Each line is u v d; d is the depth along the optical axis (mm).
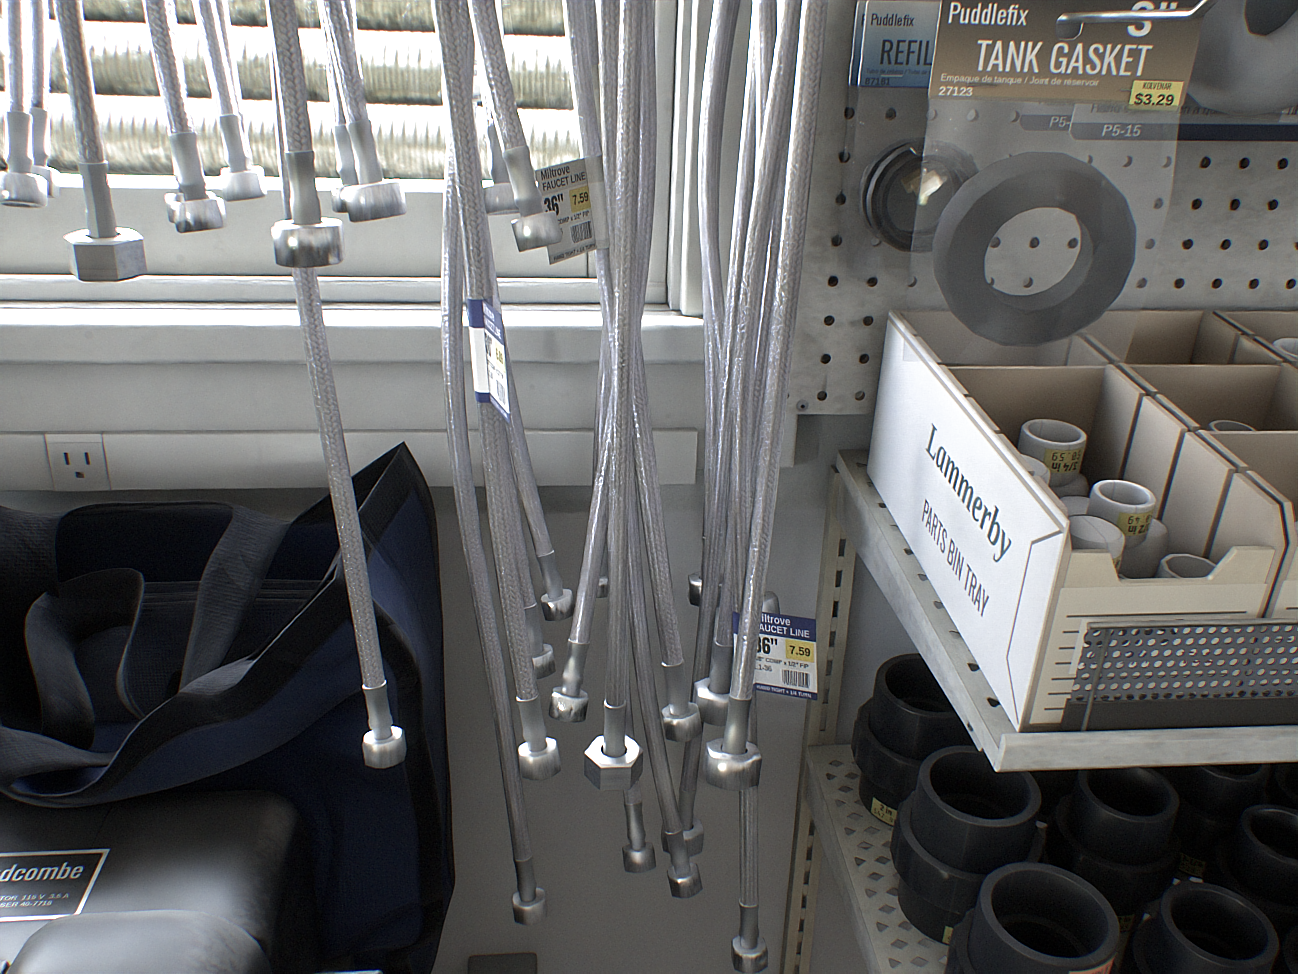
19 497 802
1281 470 612
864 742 837
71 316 735
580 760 930
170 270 785
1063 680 546
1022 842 724
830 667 917
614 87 512
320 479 792
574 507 842
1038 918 693
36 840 641
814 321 757
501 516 542
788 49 509
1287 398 679
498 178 573
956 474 633
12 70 538
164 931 538
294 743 761
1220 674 553
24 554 703
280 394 774
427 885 758
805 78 485
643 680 685
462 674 889
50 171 579
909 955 751
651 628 888
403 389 780
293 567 811
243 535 711
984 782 777
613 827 959
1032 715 554
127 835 647
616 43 505
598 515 604
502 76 485
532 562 857
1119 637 529
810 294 749
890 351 742
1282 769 841
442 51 471
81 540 788
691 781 756
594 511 604
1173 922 659
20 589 702
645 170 556
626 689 723
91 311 747
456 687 893
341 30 533
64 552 792
